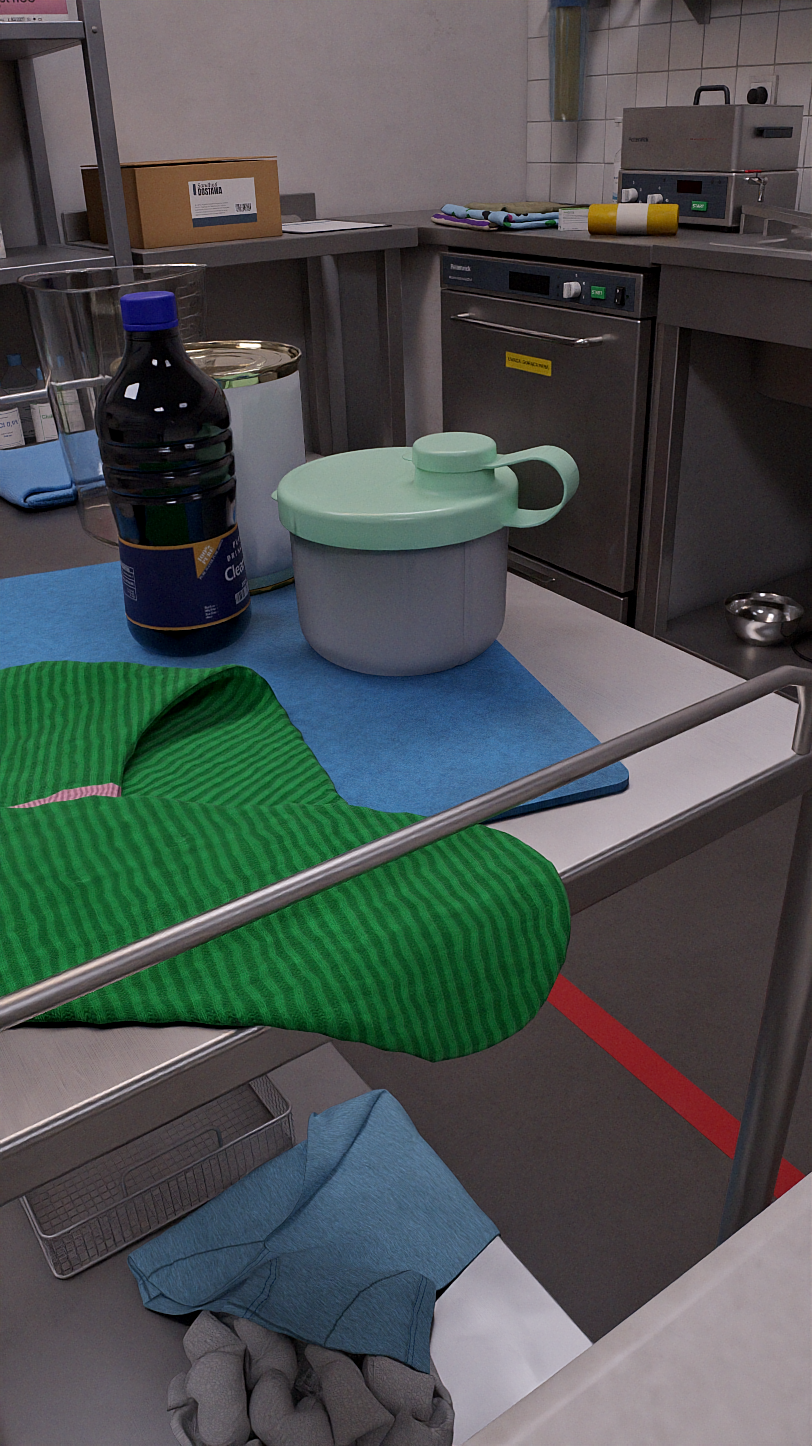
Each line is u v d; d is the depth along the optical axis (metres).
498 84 2.691
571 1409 0.152
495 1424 0.152
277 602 0.575
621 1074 1.364
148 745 0.436
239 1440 0.736
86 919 0.339
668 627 2.130
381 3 2.434
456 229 2.171
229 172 2.024
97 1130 0.288
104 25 2.124
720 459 2.087
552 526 2.215
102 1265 0.891
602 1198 1.204
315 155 2.493
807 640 2.060
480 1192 1.218
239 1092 1.056
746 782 0.414
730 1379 0.154
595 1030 1.432
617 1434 0.148
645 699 0.475
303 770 0.415
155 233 1.991
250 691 0.460
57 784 0.404
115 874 0.353
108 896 0.345
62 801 0.385
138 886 0.349
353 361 2.709
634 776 0.420
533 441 2.183
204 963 0.322
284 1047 0.318
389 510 0.442
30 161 2.137
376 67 2.490
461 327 2.262
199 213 2.023
